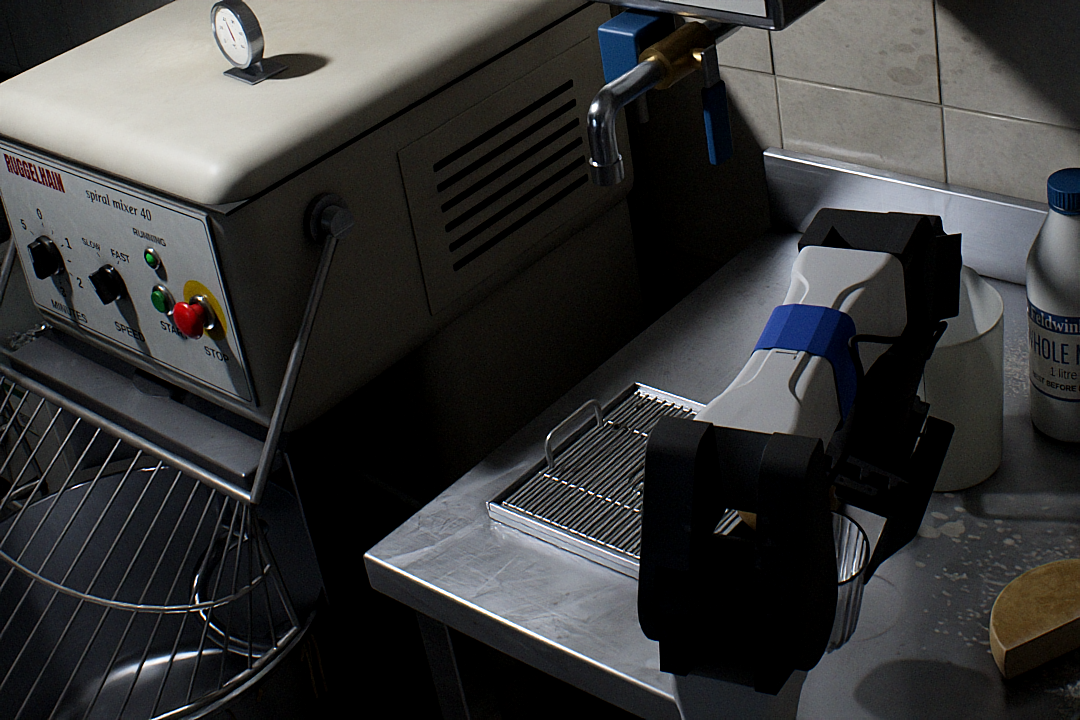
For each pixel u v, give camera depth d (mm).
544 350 1823
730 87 1854
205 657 1944
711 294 1745
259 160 1482
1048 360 1403
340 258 1558
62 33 2751
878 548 1124
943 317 1054
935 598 1273
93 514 1871
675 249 2003
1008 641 1174
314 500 1600
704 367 1622
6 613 1810
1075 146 1600
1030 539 1319
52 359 1750
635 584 1341
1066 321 1377
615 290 1908
